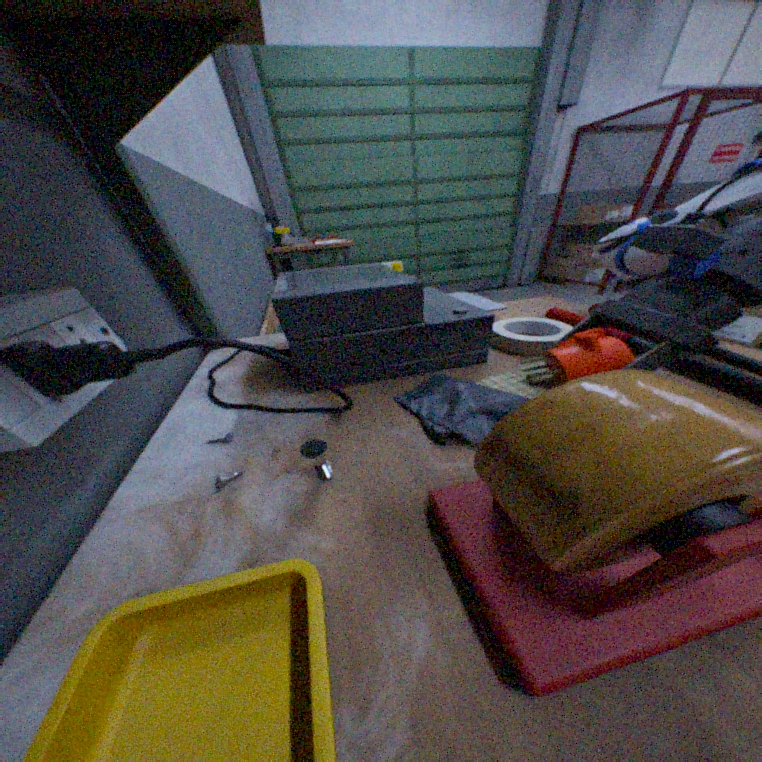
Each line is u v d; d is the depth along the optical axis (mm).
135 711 127
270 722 121
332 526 201
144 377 337
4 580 165
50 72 297
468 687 128
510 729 117
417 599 159
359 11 2153
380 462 251
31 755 102
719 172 3603
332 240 2269
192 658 141
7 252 220
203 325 498
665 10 2528
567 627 131
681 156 2425
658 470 76
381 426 295
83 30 285
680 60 2802
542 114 2678
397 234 3126
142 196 374
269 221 2875
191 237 623
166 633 151
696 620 130
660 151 2371
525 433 105
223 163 1294
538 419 105
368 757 113
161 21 292
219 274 752
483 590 147
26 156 261
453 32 2329
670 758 108
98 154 341
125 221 389
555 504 89
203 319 491
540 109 2690
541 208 3396
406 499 216
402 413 312
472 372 381
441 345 362
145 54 303
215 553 191
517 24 2381
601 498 80
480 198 3073
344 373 357
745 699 119
